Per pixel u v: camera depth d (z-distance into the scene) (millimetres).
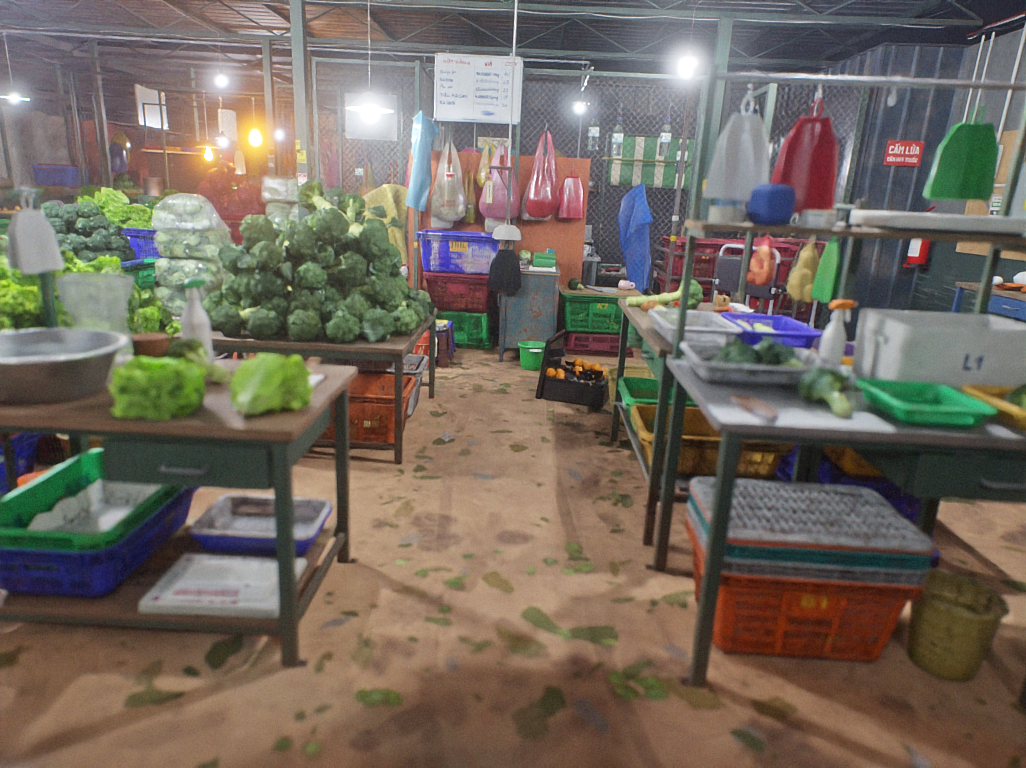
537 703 1840
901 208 5966
